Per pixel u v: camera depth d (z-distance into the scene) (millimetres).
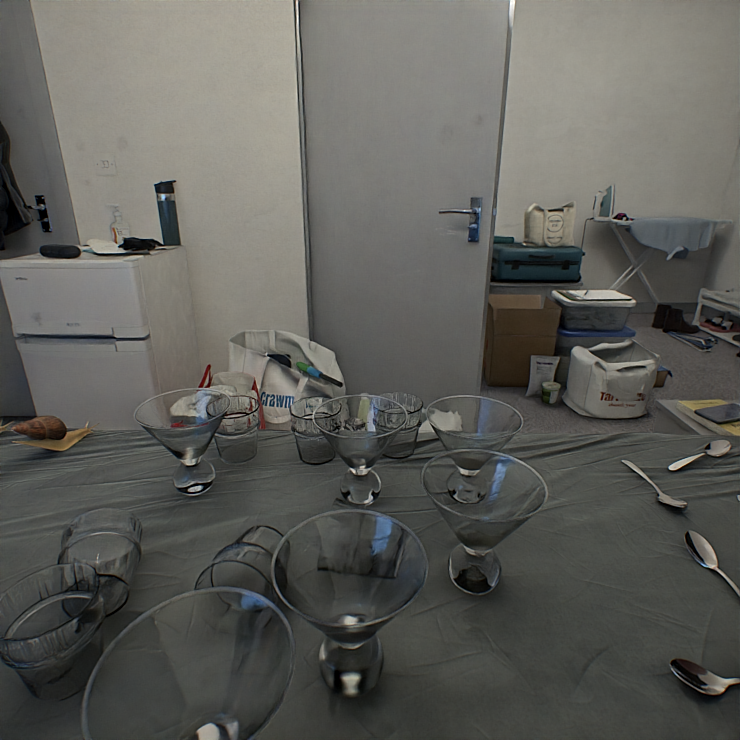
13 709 437
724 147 3838
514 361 2690
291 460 829
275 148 1934
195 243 2074
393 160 1785
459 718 428
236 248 2078
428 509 704
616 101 3741
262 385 2023
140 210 2031
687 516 688
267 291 2141
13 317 1680
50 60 1843
